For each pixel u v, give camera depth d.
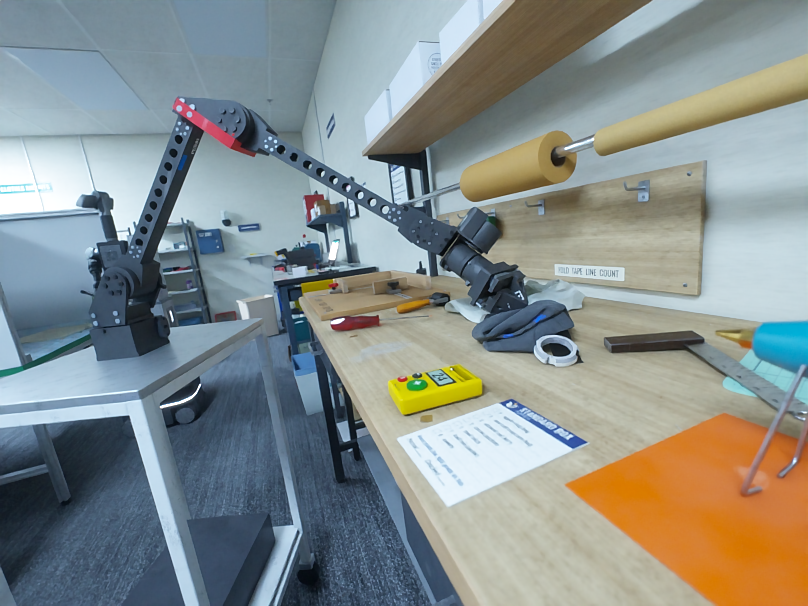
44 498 1.705
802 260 0.507
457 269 0.647
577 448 0.310
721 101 0.419
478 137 1.177
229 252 4.946
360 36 2.071
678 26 0.598
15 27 2.277
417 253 1.841
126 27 2.410
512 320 0.561
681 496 0.245
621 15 0.613
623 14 0.611
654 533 0.220
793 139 0.494
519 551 0.220
